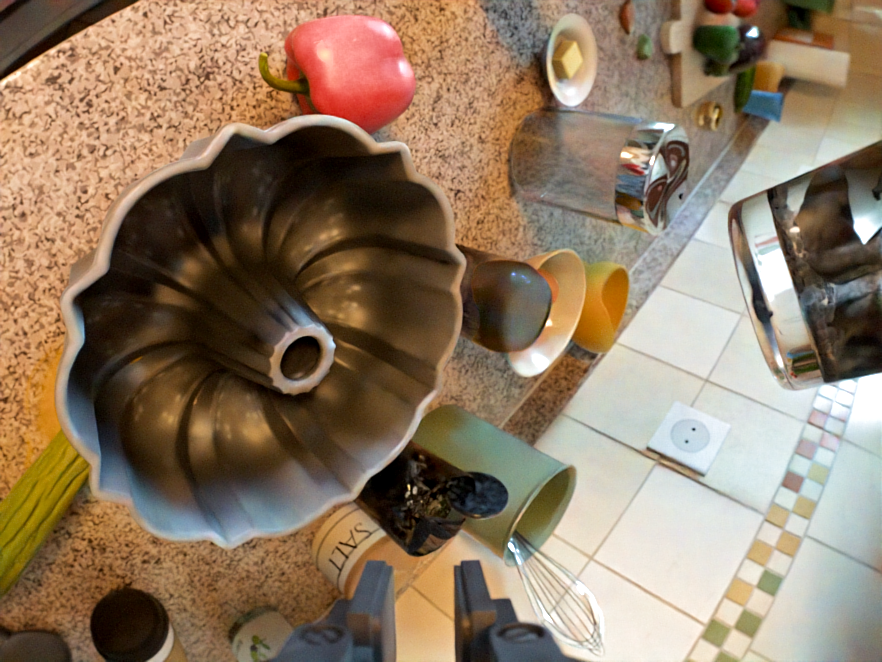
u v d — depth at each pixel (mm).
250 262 303
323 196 336
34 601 270
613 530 549
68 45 193
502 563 555
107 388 272
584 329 625
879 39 1146
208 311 284
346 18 247
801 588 434
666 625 456
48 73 192
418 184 289
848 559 434
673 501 553
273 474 351
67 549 285
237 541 285
